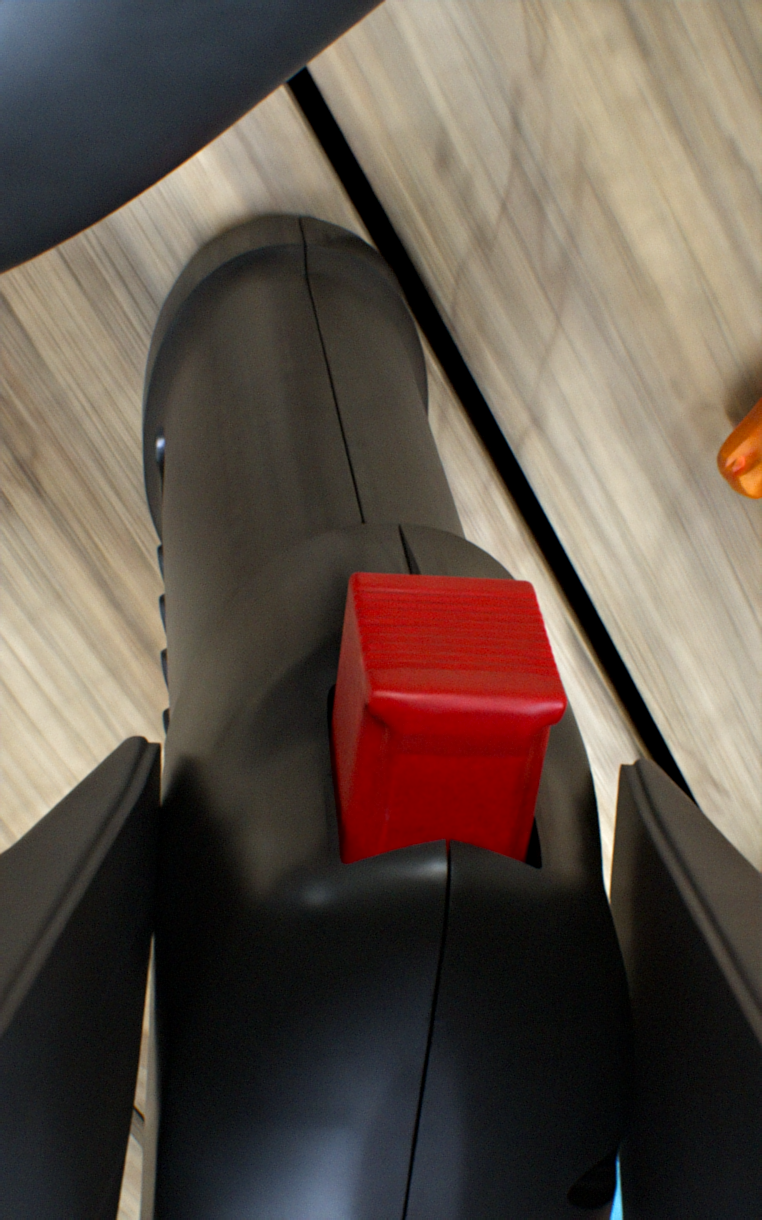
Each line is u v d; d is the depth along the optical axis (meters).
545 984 0.135
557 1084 0.139
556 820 0.139
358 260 0.234
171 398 0.232
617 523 0.269
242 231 0.239
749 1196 0.111
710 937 0.125
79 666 0.271
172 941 0.148
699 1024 0.126
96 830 0.138
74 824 0.139
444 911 0.132
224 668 0.153
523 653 0.131
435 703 0.126
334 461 0.186
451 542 0.156
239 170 0.239
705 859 0.138
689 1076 0.128
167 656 0.203
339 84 0.235
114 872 0.138
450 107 0.238
